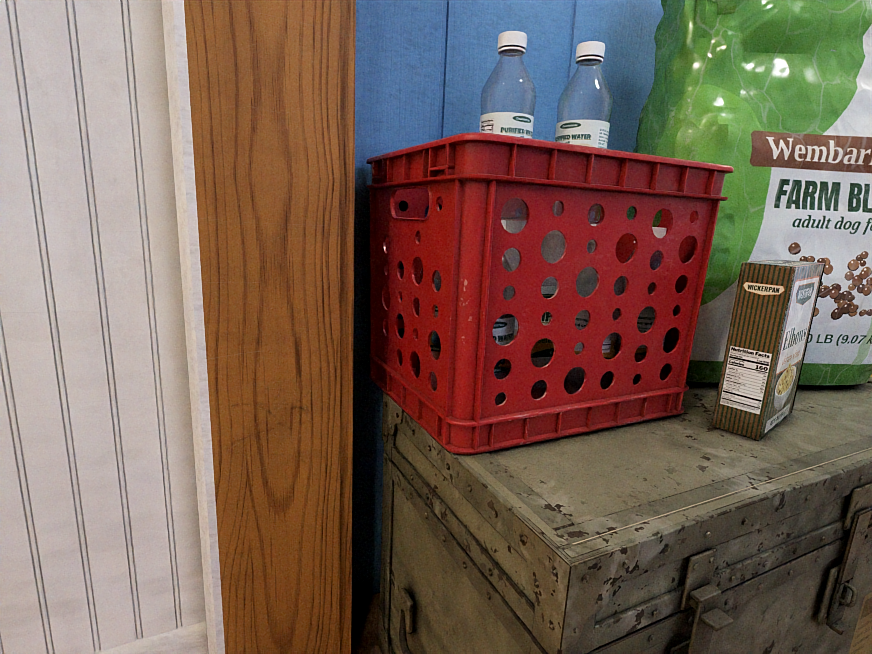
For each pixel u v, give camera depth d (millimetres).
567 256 449
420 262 653
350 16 462
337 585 593
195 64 414
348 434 558
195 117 422
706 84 608
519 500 380
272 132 451
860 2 602
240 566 532
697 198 502
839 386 714
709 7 602
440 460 472
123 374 503
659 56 668
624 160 446
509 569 381
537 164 411
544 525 350
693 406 607
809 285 528
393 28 597
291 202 472
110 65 443
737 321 516
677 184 487
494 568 394
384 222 570
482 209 400
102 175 459
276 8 431
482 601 422
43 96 428
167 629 583
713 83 611
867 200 620
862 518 474
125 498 531
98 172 457
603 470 438
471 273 412
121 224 474
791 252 623
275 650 575
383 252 580
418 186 475
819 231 618
